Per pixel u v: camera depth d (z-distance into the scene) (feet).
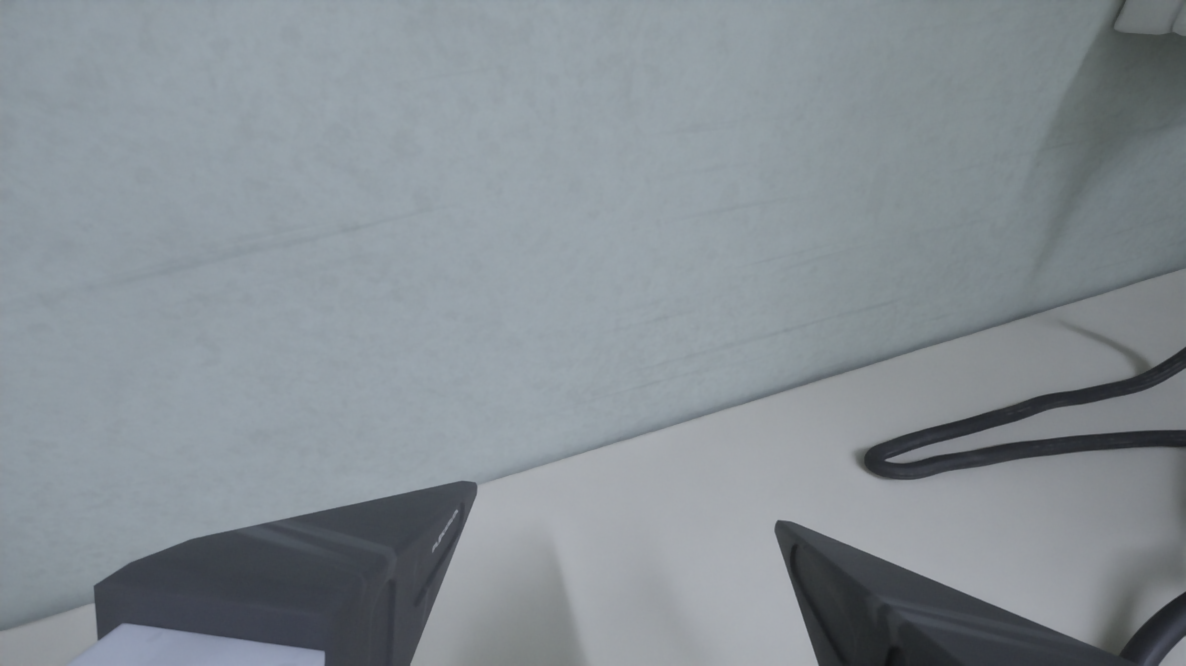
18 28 0.337
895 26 0.529
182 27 0.361
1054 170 0.739
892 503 0.644
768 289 0.702
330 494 0.676
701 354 0.739
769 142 0.565
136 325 0.472
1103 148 0.744
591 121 0.490
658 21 0.456
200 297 0.475
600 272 0.598
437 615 0.582
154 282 0.455
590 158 0.512
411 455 0.680
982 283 0.852
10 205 0.391
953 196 0.706
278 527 0.230
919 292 0.813
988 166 0.693
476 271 0.547
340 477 0.664
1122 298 0.938
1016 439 0.705
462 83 0.437
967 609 0.225
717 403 0.822
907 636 0.200
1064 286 0.938
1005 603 0.537
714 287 0.669
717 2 0.461
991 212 0.751
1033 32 0.586
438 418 0.655
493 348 0.616
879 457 0.676
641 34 0.458
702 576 0.590
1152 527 0.589
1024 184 0.737
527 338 0.623
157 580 0.172
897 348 0.889
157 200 0.419
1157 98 0.716
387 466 0.678
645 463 0.730
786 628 0.537
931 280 0.804
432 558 0.279
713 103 0.517
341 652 0.175
